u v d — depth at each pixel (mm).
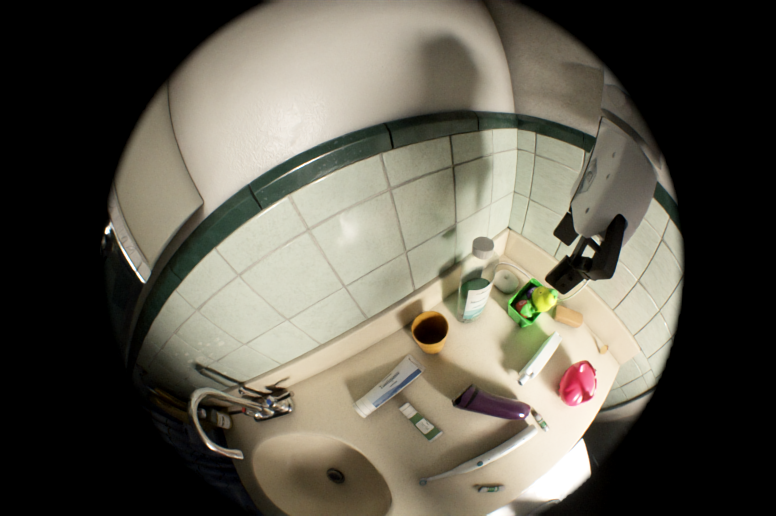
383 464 200
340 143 156
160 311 103
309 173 158
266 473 158
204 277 145
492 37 98
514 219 404
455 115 188
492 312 384
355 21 63
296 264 212
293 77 94
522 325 321
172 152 51
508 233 436
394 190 222
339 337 335
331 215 202
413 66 132
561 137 172
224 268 158
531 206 334
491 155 264
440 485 142
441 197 266
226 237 148
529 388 237
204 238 124
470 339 356
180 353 146
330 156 157
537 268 386
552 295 259
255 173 137
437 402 281
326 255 228
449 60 135
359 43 91
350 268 259
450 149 224
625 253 132
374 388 309
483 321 376
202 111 57
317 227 201
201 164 93
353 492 195
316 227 200
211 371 209
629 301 128
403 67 130
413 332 324
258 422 266
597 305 220
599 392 128
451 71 149
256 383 284
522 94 184
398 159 199
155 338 95
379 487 207
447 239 331
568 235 157
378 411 290
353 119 155
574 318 264
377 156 185
